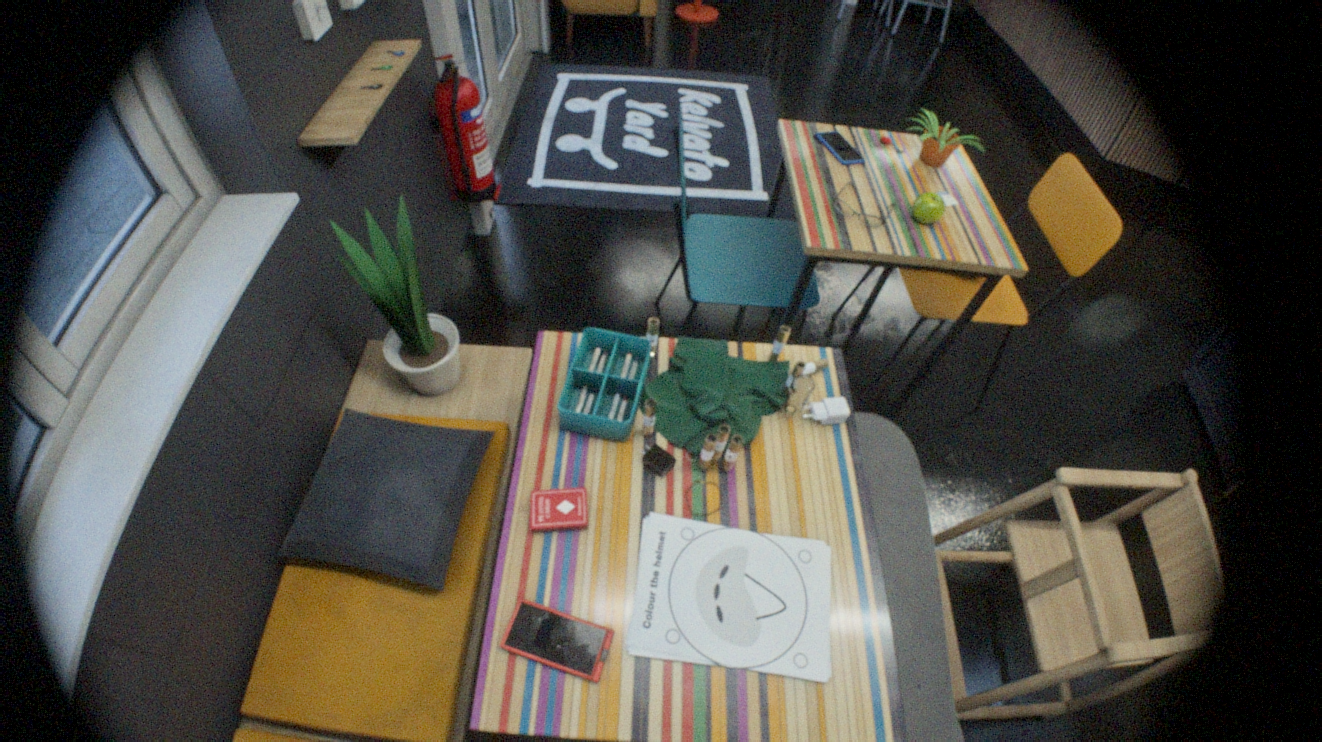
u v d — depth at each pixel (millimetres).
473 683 1022
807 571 835
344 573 1055
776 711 734
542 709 729
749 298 1546
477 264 2230
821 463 942
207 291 884
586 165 2601
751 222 1724
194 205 961
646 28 3252
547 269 2224
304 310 1130
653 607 801
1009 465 1797
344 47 1149
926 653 1057
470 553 1086
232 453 930
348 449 1073
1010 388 1974
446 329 1301
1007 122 3096
